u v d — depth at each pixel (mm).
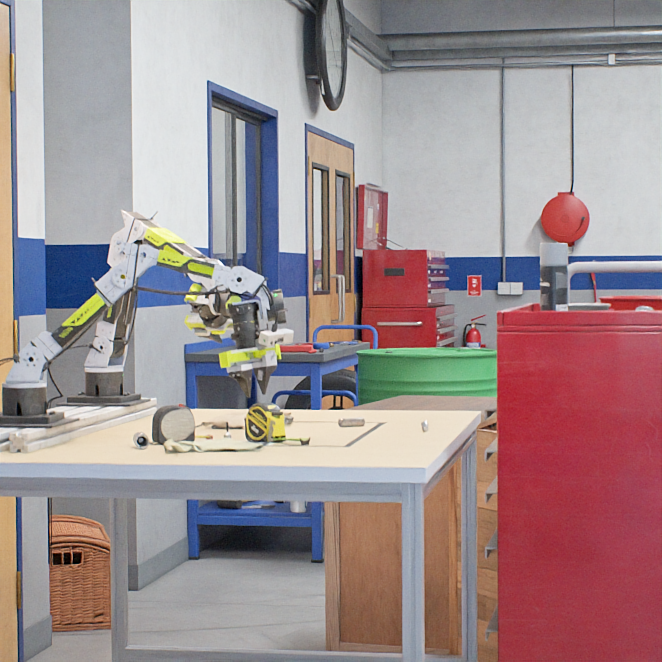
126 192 6467
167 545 6925
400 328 11323
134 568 6508
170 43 6971
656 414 3366
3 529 5140
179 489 3216
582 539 3401
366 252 11372
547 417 3406
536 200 12339
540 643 3424
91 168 6490
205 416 4277
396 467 3128
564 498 3405
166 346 6912
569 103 12271
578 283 12304
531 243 12356
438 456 3332
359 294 11547
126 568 4533
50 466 3237
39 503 5467
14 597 5229
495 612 3654
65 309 6529
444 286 12259
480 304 12440
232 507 7309
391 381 6836
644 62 12097
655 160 12173
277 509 7302
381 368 6869
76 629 5782
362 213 11368
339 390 8951
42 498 5494
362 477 3138
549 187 12318
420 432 3807
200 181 7439
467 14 12383
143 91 6597
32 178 5406
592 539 3398
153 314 6730
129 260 3588
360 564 4973
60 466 3234
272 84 8868
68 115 6499
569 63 12189
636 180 12203
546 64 12220
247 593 6445
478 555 4750
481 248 12424
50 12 6498
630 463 3379
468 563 4364
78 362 6527
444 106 12438
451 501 4868
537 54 12203
